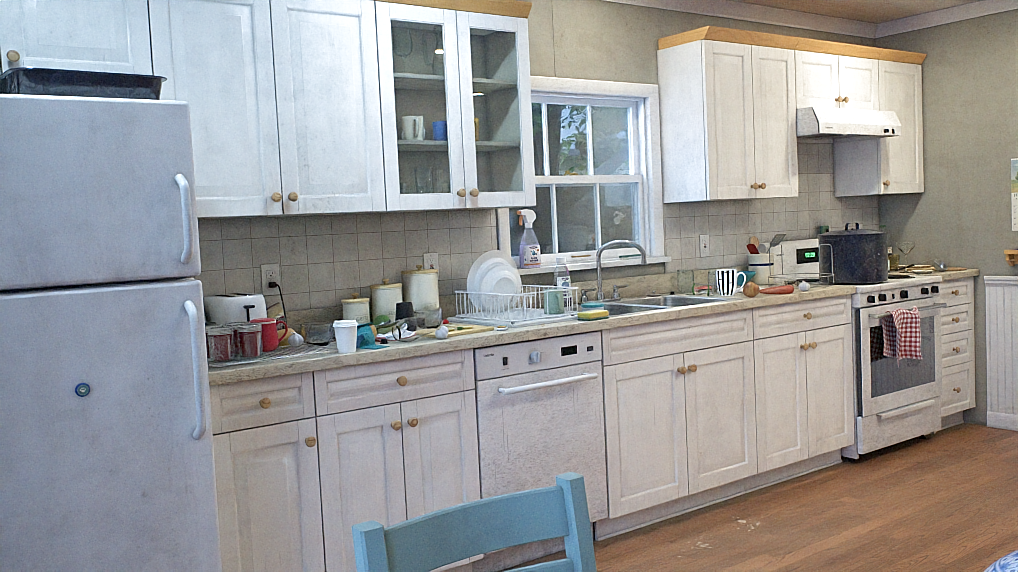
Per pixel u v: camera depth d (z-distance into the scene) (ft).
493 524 4.370
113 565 7.833
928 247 18.185
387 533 4.001
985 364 17.454
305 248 11.511
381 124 11.017
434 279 11.975
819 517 12.784
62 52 8.931
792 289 14.069
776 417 14.043
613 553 11.787
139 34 9.333
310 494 9.519
